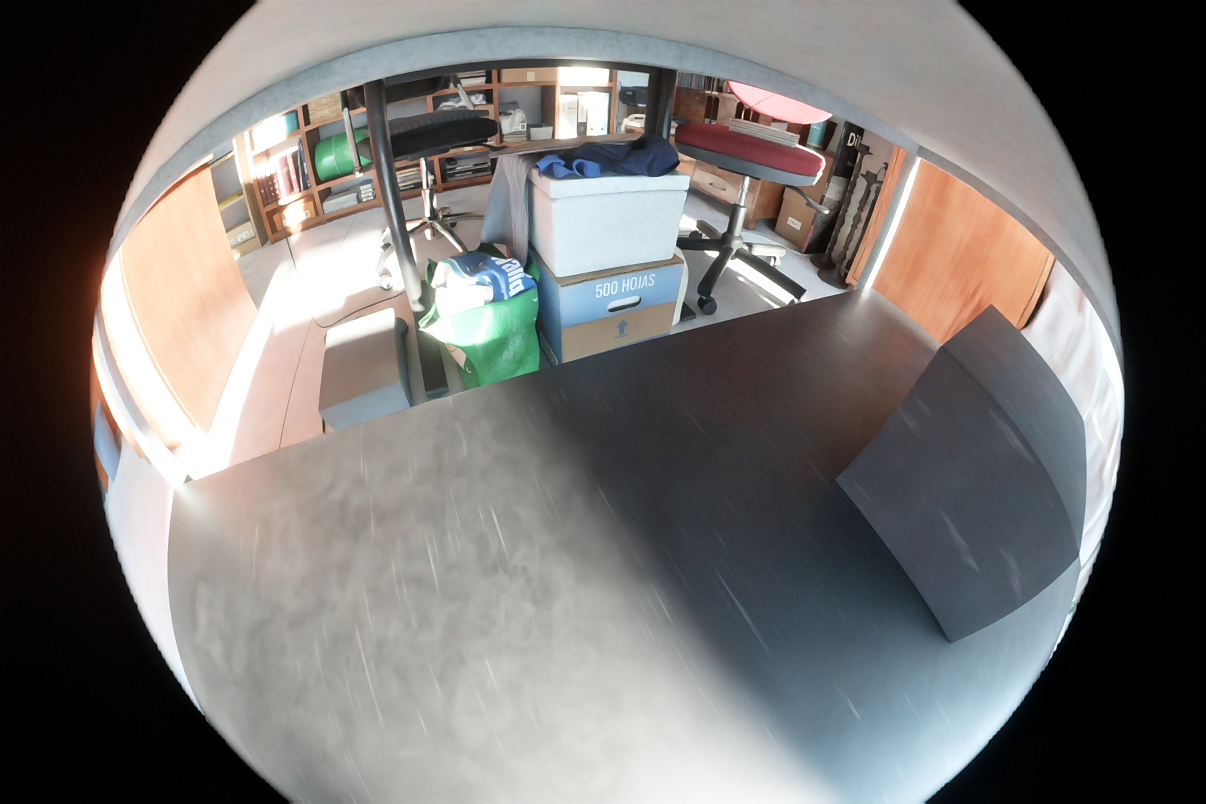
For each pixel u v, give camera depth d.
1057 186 0.066
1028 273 0.554
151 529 0.361
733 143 0.800
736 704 0.258
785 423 0.515
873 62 0.140
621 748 0.230
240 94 0.113
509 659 0.285
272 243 1.586
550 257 0.665
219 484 0.348
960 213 0.740
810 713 0.240
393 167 0.670
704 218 1.781
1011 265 0.614
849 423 0.520
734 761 0.213
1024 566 0.167
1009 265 0.622
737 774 0.202
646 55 0.303
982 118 0.101
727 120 1.828
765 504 0.419
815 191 1.440
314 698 0.204
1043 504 0.155
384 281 1.110
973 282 0.780
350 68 0.192
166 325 0.457
